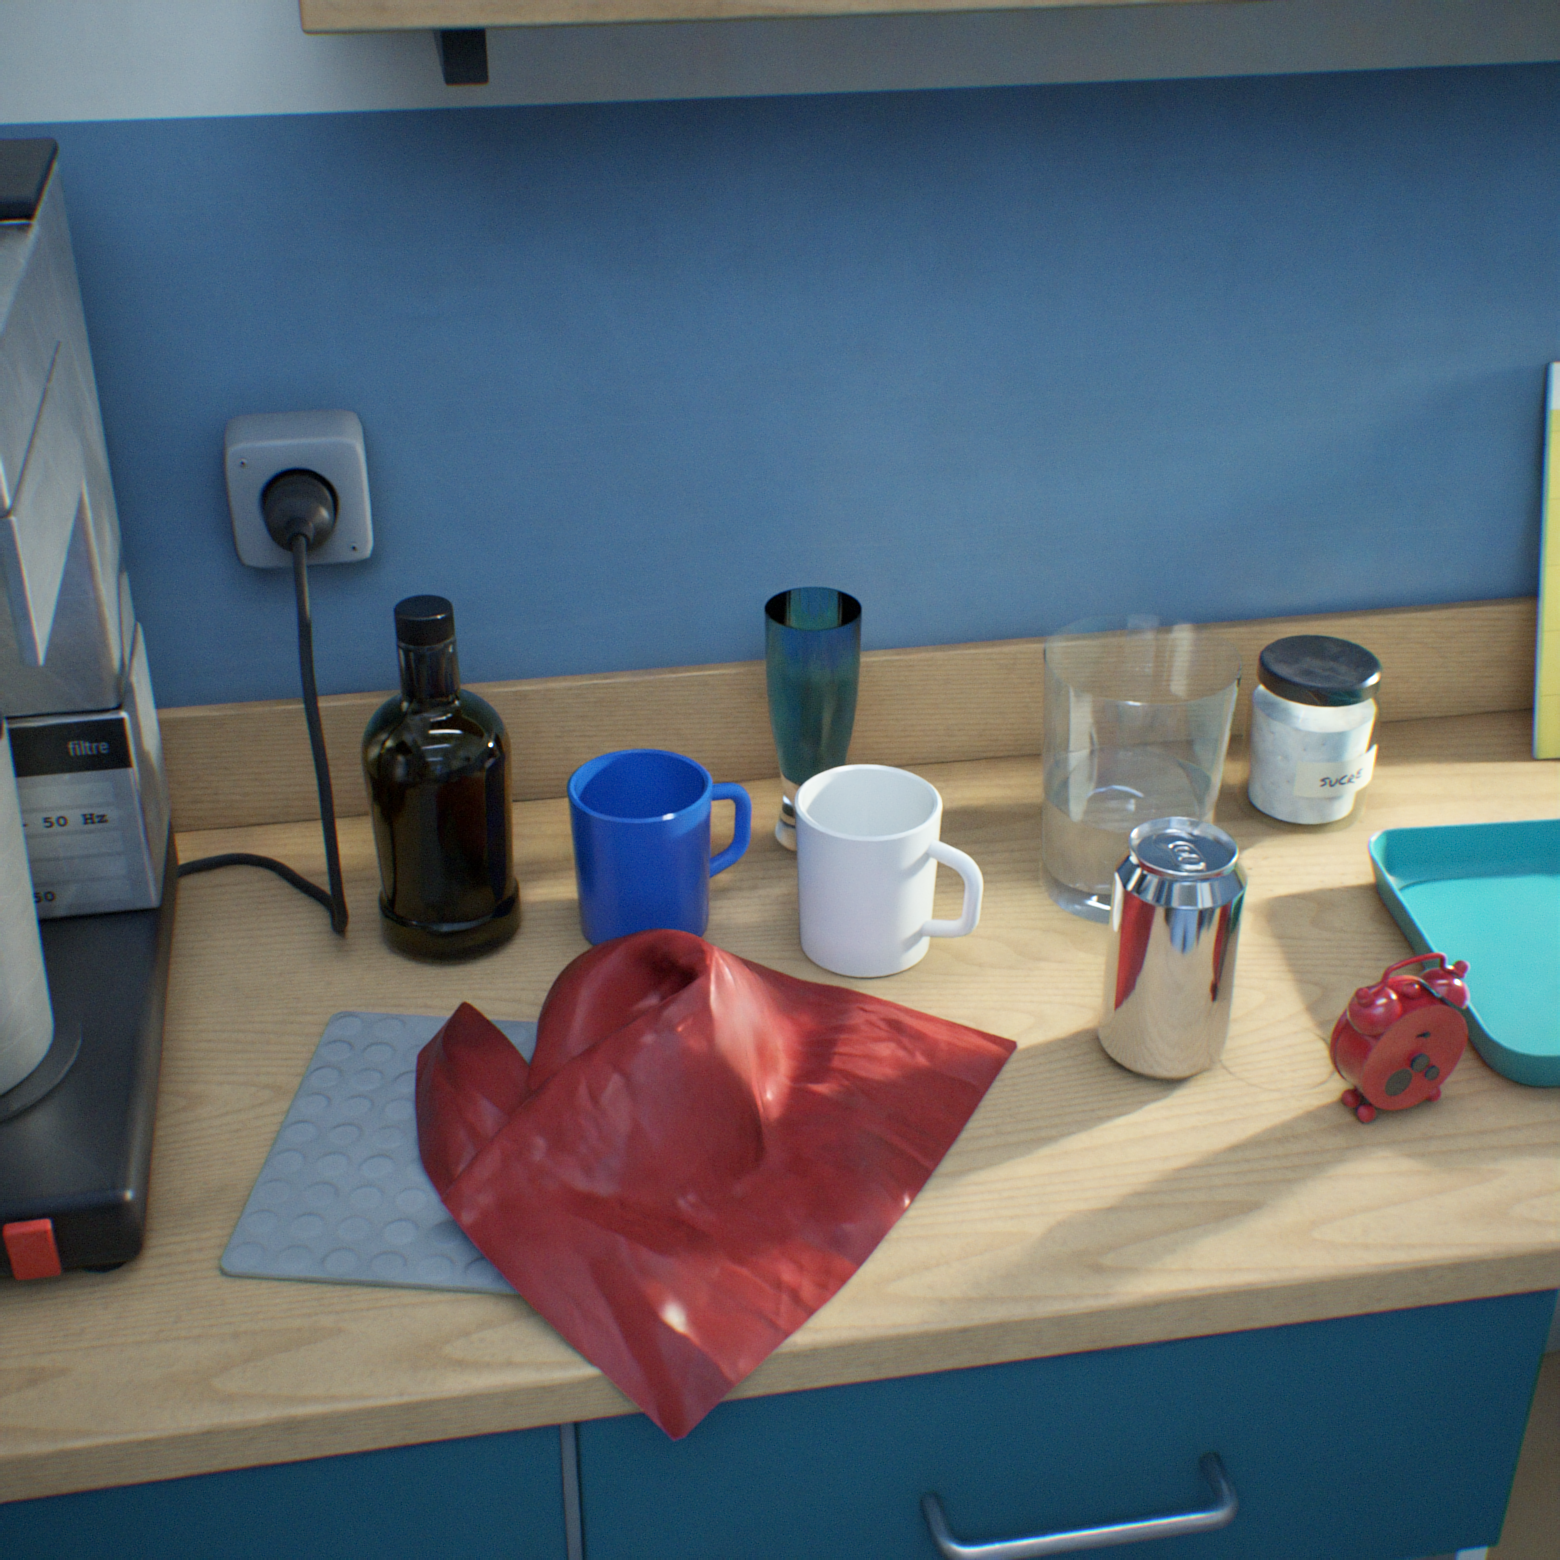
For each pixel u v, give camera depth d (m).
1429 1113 1.117
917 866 1.185
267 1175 1.067
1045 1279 1.013
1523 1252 1.034
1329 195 1.284
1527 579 1.445
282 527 1.187
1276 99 1.249
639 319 1.244
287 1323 0.987
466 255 1.208
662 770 1.246
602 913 1.218
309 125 1.159
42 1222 0.978
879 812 1.241
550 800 1.376
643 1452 1.004
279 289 1.199
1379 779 1.404
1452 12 1.243
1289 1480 1.097
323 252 1.193
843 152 1.218
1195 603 1.407
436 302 1.218
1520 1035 1.170
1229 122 1.251
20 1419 0.938
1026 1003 1.196
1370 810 1.371
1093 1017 1.185
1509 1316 1.066
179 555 1.264
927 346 1.285
